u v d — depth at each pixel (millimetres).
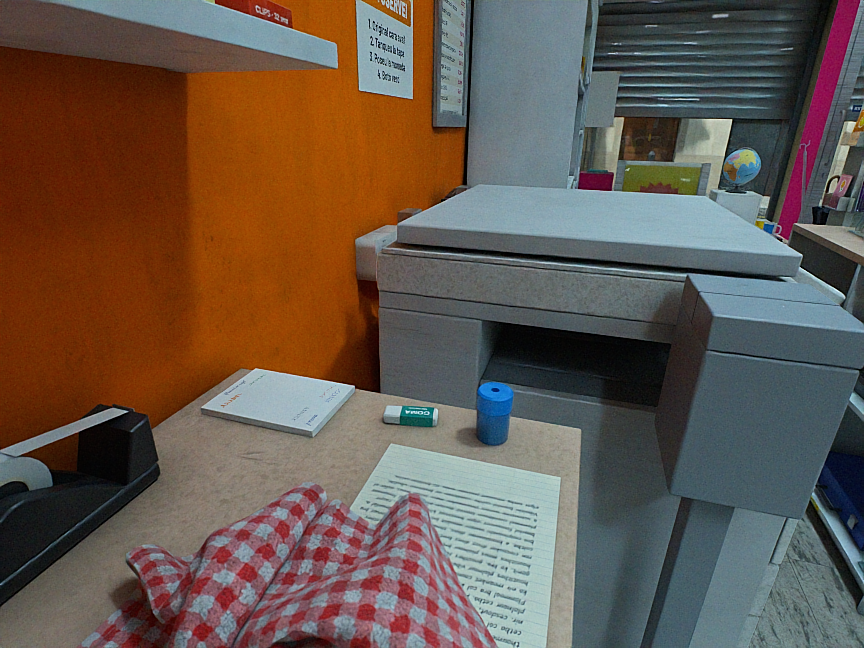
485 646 261
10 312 380
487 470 456
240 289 644
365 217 988
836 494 1552
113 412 415
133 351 495
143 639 296
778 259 620
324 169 811
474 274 746
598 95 3973
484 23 1521
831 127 3489
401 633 226
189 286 558
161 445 484
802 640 1224
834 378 472
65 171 407
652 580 848
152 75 475
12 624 307
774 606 1313
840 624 1264
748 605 808
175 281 537
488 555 365
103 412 414
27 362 397
